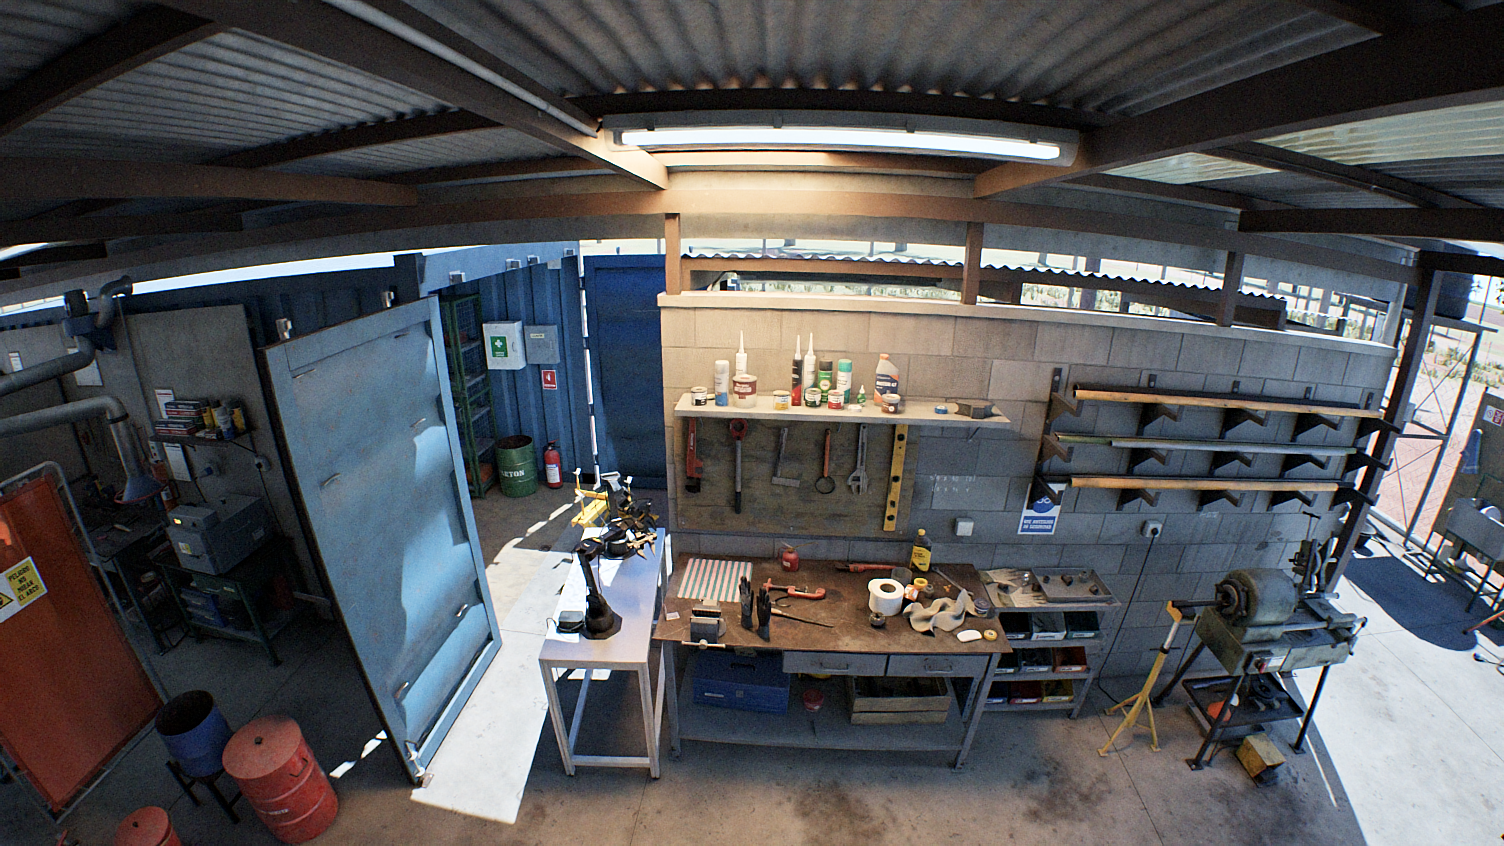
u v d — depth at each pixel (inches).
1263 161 49.78
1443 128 29.71
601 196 95.66
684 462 113.94
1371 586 142.98
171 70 31.53
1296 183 64.19
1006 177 76.27
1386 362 89.76
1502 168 32.20
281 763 78.28
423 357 105.40
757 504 115.74
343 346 82.43
